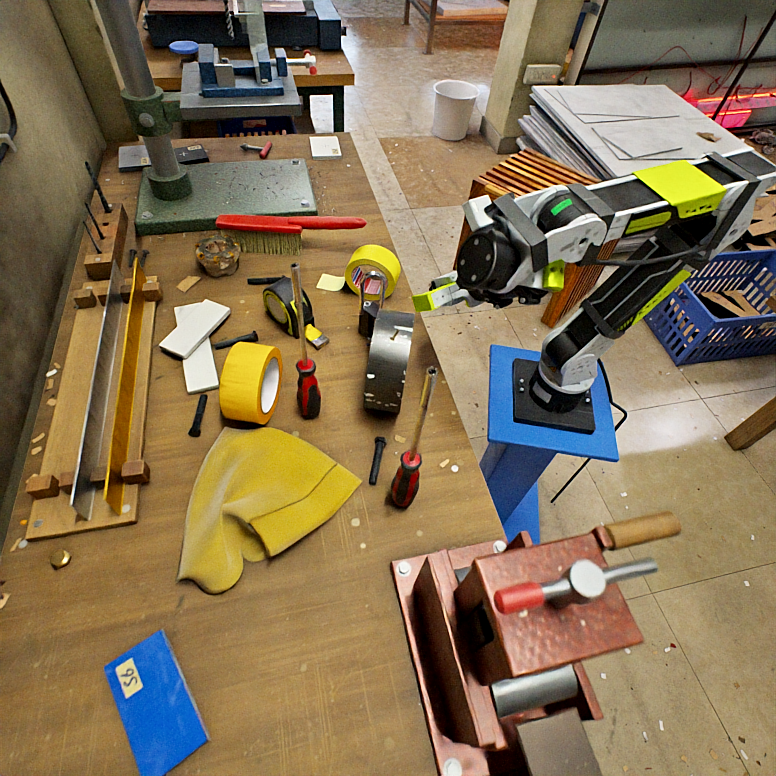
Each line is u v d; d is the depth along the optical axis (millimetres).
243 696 483
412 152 2835
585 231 490
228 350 765
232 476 592
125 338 688
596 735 1131
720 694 1199
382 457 663
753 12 2689
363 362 767
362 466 653
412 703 488
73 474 580
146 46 1539
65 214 893
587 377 777
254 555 567
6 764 441
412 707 486
